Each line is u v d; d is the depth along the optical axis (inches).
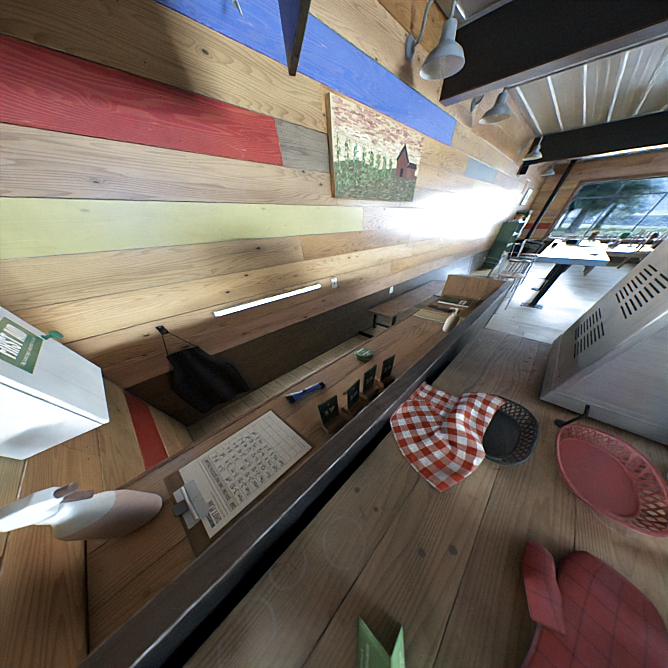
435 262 133.73
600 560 12.77
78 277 32.50
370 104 50.92
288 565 13.58
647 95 97.88
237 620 11.76
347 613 11.85
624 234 224.42
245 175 40.71
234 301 52.38
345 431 16.65
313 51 38.34
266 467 20.75
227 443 23.15
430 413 23.50
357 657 10.57
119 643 8.45
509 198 176.81
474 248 180.18
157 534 16.60
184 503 18.05
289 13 19.47
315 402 28.23
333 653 10.77
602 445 19.94
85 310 34.90
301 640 11.13
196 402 57.31
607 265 232.79
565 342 29.35
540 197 251.55
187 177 35.25
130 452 30.02
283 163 44.29
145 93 28.30
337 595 12.43
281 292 61.08
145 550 15.80
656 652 10.13
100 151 28.16
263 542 12.42
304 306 70.80
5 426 15.44
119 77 26.40
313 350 88.12
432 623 11.47
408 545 14.24
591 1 43.57
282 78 37.24
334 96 43.32
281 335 70.16
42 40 22.28
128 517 15.49
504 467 18.47
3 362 15.06
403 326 47.36
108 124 27.55
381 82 50.05
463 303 57.58
